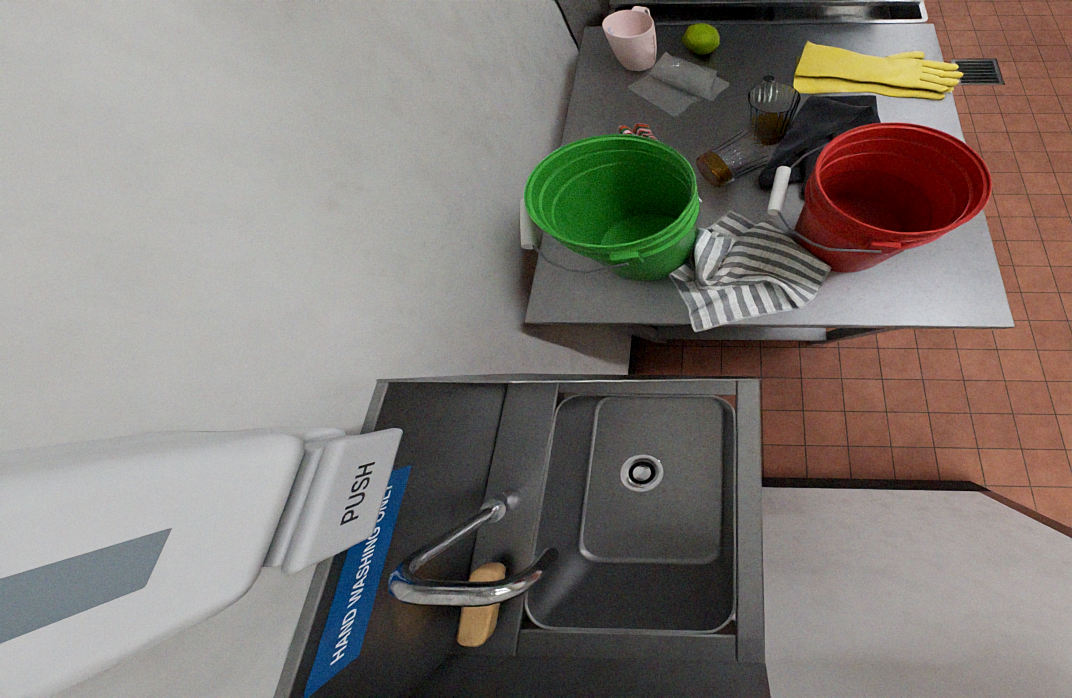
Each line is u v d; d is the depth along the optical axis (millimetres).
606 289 525
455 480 429
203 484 164
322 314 295
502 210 534
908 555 738
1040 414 1285
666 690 381
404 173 369
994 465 1232
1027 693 429
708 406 636
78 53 182
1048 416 1282
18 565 121
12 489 122
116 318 195
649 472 599
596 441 619
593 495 592
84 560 133
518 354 581
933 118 621
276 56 263
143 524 147
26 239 169
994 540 806
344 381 313
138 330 202
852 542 789
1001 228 1538
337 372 307
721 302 500
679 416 631
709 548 564
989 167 1644
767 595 605
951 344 1374
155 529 150
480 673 399
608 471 603
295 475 202
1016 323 1397
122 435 197
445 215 424
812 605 581
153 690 209
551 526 496
